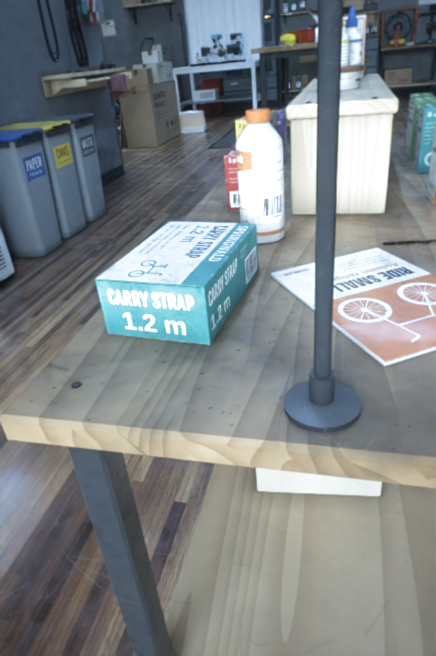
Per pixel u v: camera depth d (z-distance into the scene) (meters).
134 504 0.490
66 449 1.240
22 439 0.384
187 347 0.443
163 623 0.592
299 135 0.700
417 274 0.525
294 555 0.774
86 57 3.399
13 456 1.235
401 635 0.657
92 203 2.993
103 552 0.494
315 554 0.773
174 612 0.712
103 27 8.432
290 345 0.431
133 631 0.563
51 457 1.219
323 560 0.762
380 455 0.310
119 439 0.358
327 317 0.312
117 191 3.687
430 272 0.536
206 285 0.420
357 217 0.724
